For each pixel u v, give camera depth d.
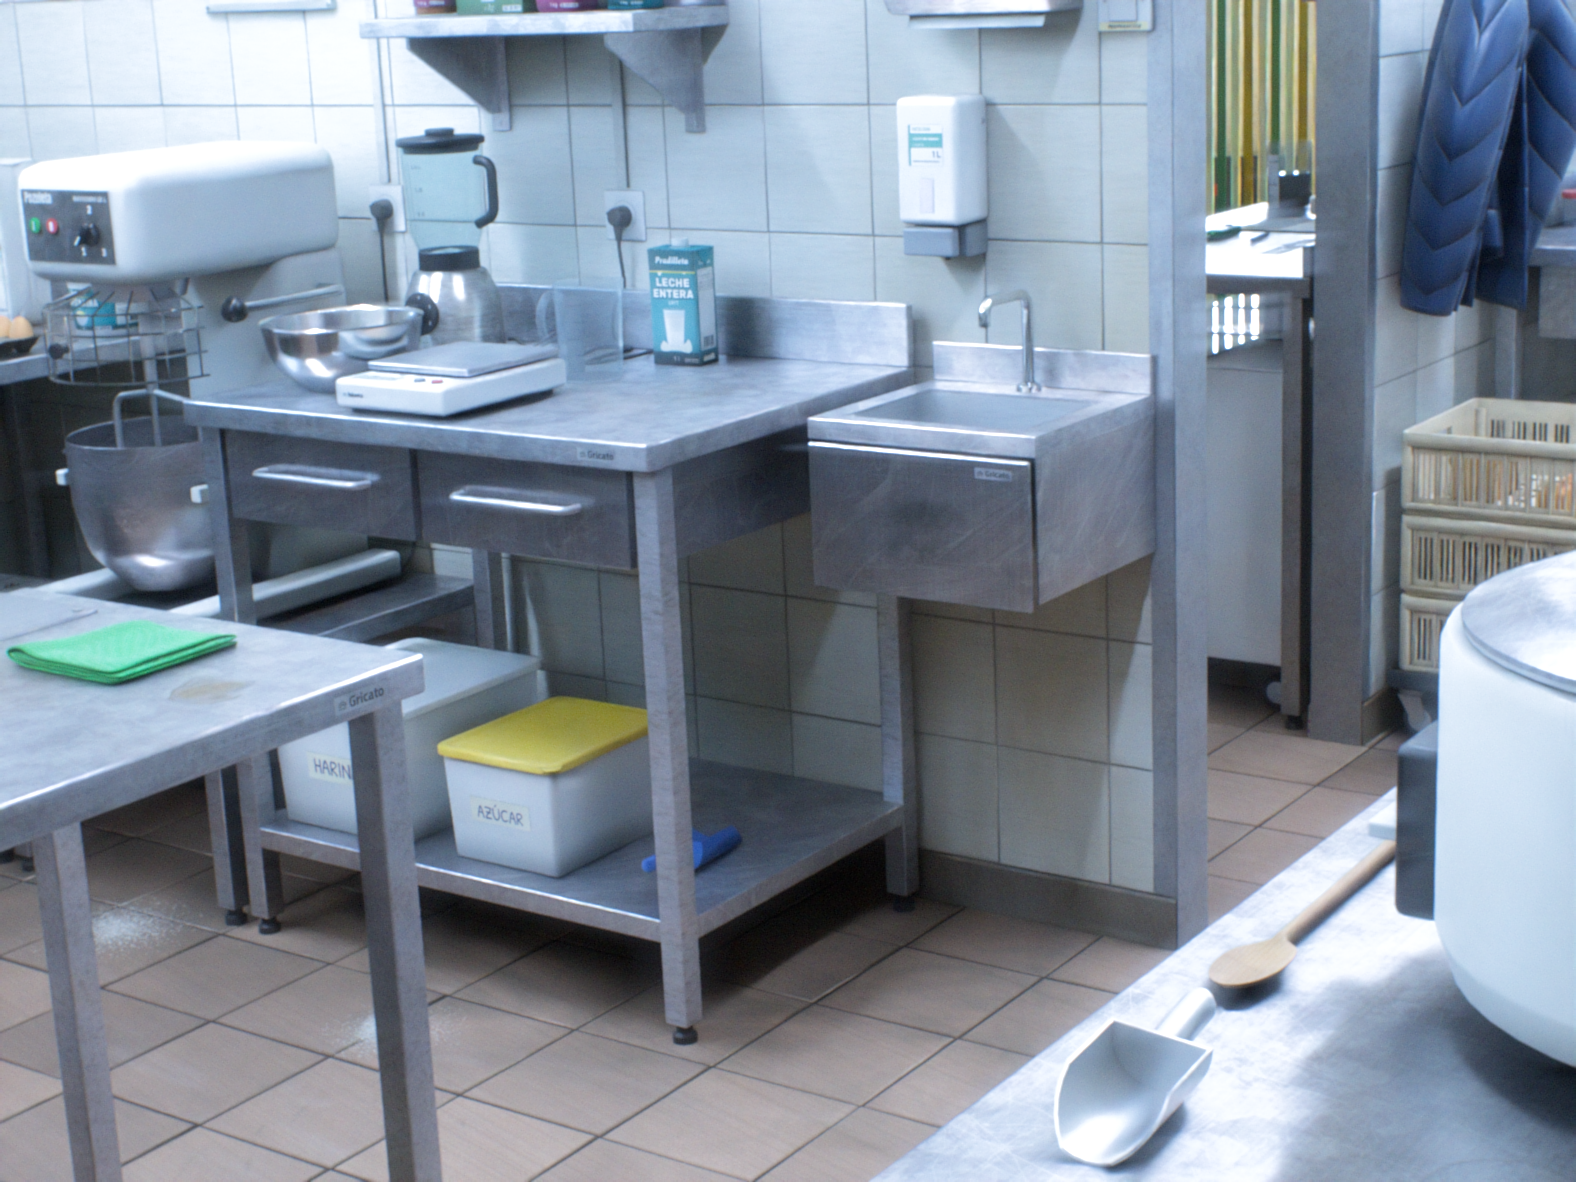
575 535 3.565
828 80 3.947
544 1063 3.642
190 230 4.188
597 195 4.268
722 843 3.849
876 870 4.249
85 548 5.279
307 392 3.965
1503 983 1.434
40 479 5.313
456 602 4.551
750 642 4.299
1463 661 1.450
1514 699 1.391
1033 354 3.793
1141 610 3.840
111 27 4.867
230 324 4.477
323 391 3.935
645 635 3.532
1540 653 1.399
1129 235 3.706
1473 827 1.447
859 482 3.630
